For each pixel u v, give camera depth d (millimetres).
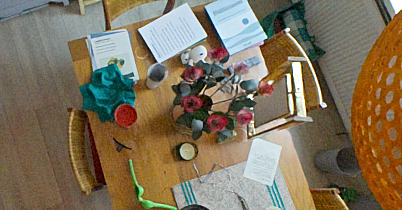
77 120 1204
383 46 273
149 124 1163
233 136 1108
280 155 1146
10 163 1909
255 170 1135
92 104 1163
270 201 1122
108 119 1161
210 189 1129
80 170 1159
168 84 1181
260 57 1190
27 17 2019
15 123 1938
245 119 746
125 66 1182
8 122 1939
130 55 1187
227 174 1135
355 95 313
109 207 1873
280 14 1912
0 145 1923
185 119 863
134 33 1206
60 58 1985
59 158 1911
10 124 1938
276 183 1130
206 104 1028
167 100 1174
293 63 870
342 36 1619
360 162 306
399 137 233
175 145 1153
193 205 1054
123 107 1153
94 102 1164
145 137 1158
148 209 1127
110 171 1144
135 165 1146
